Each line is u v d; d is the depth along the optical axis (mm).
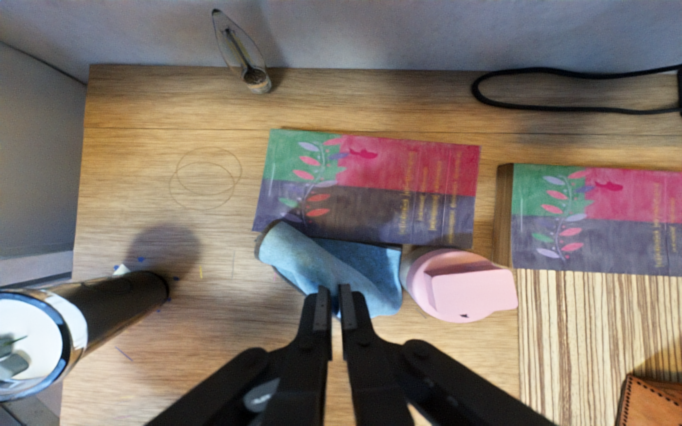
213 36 199
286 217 201
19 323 138
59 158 246
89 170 227
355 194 205
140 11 175
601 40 199
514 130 233
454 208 205
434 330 221
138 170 227
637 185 207
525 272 224
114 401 215
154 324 219
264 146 230
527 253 200
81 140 267
